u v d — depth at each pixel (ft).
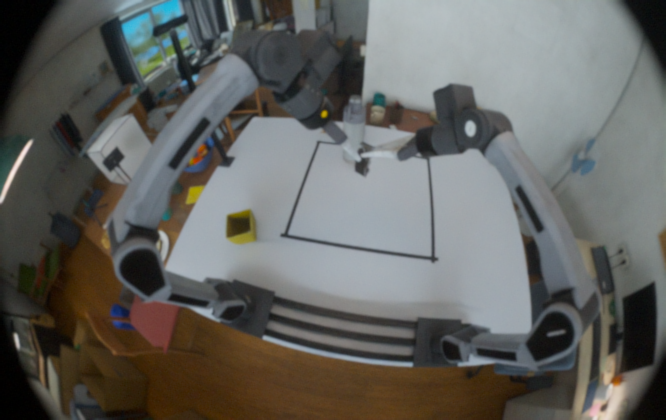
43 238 2.987
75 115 4.252
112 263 4.486
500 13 1.883
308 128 1.050
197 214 2.276
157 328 2.561
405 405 3.158
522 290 1.758
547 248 0.500
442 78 3.507
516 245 2.063
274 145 2.901
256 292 1.747
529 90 2.893
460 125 0.849
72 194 5.286
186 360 3.428
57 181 3.970
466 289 1.828
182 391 2.950
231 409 2.952
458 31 2.556
